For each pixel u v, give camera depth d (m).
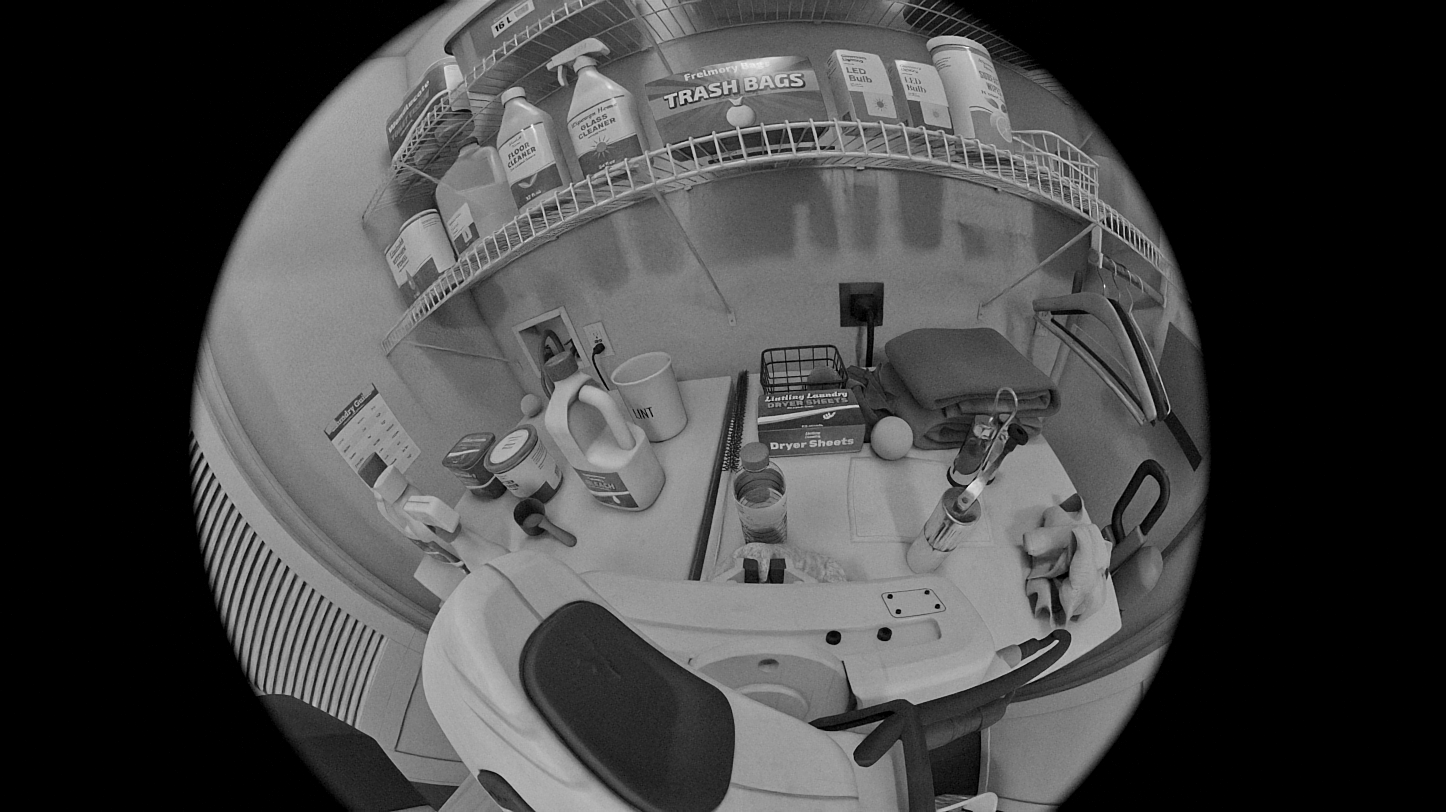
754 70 0.150
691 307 0.730
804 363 0.778
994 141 0.106
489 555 0.302
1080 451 0.428
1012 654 0.055
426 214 0.363
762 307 0.694
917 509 0.346
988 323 0.529
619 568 0.401
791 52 0.220
